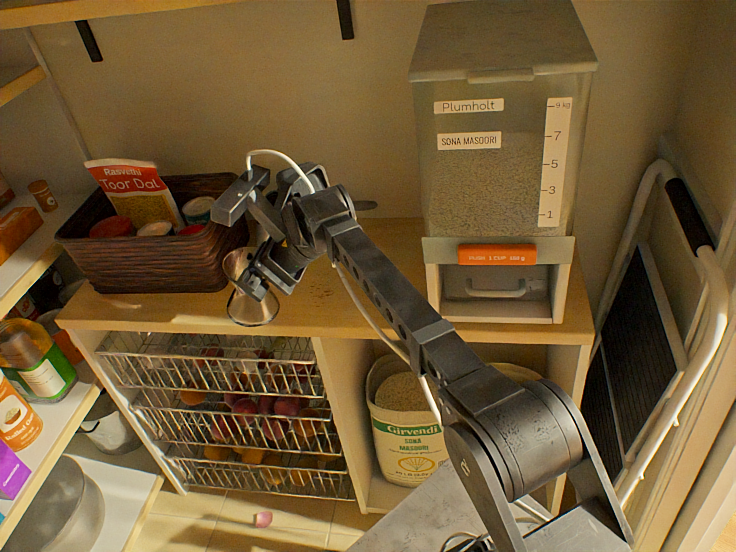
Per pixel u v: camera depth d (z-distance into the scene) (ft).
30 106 3.971
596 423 4.141
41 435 3.979
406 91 3.538
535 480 1.188
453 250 2.858
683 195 2.893
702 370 2.563
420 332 1.545
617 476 3.600
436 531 2.891
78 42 3.662
